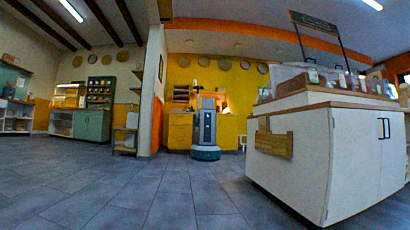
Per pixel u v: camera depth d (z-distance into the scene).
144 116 2.116
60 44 3.596
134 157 2.164
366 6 1.240
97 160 1.722
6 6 1.670
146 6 1.914
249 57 3.641
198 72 3.634
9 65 2.184
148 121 2.101
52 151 1.732
